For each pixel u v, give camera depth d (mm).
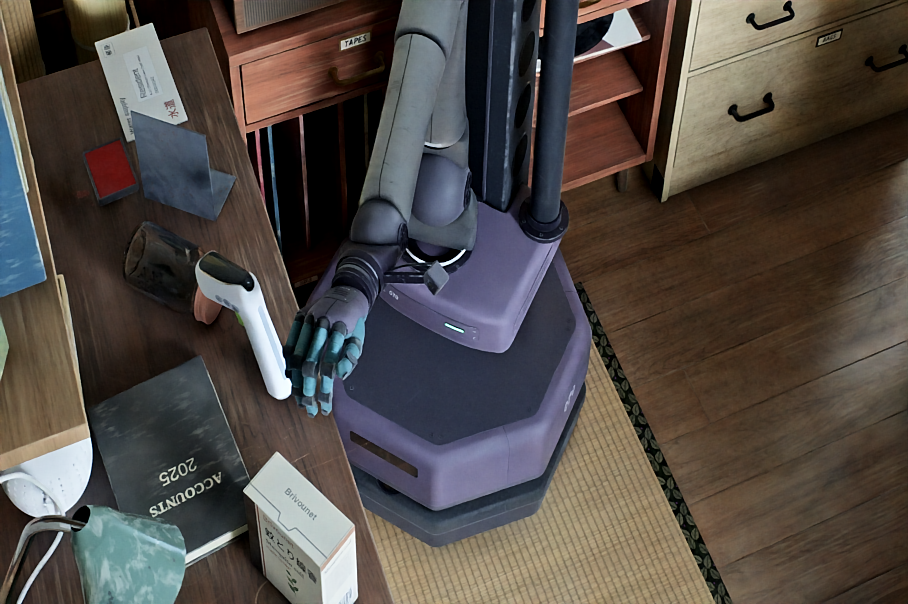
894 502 2603
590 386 2734
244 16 2315
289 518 1585
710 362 2775
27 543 1358
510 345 2460
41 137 2095
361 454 2421
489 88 2189
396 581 2493
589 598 2480
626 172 2983
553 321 2491
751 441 2673
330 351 1626
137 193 2035
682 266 2911
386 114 1843
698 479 2624
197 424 1787
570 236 2953
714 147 2966
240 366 1866
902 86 3118
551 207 2273
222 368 1864
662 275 2897
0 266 1277
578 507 2583
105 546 1332
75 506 1744
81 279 1945
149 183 2007
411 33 1882
